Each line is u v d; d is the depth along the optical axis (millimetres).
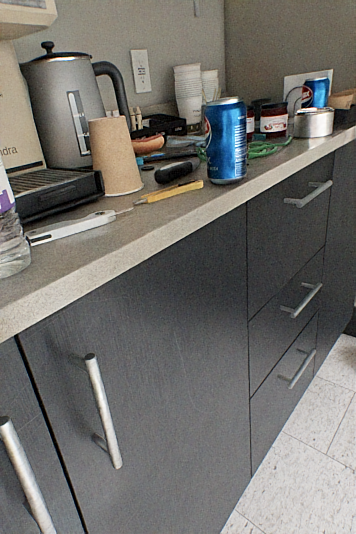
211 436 716
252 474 961
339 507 988
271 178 627
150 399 528
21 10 443
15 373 346
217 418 720
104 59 1034
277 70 1344
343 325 1433
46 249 408
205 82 1221
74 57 633
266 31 1318
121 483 517
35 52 885
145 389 513
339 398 1291
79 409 421
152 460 568
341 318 1379
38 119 670
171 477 626
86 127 667
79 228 446
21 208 482
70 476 435
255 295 735
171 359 548
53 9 472
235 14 1364
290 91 1259
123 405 482
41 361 365
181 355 567
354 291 1450
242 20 1356
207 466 731
